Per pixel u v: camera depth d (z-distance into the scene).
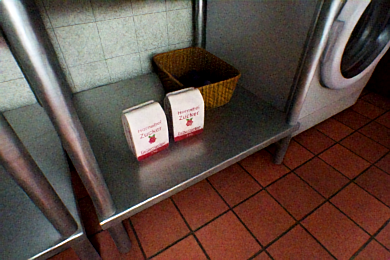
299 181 0.818
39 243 0.462
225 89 0.785
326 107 0.997
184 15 1.021
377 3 0.801
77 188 0.804
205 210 0.734
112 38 0.914
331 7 0.523
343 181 0.815
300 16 0.660
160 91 0.931
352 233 0.669
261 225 0.693
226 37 0.975
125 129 0.610
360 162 0.885
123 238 0.589
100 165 0.625
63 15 0.785
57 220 0.429
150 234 0.675
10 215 0.511
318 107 0.946
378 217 0.707
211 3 0.982
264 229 0.683
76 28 0.828
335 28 0.640
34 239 0.469
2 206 0.529
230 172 0.855
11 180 0.587
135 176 0.595
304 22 0.656
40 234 0.477
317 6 0.610
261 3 0.761
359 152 0.927
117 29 0.904
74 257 0.626
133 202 0.535
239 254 0.629
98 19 0.849
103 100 0.883
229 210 0.733
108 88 0.955
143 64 1.049
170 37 1.045
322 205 0.742
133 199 0.541
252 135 0.716
